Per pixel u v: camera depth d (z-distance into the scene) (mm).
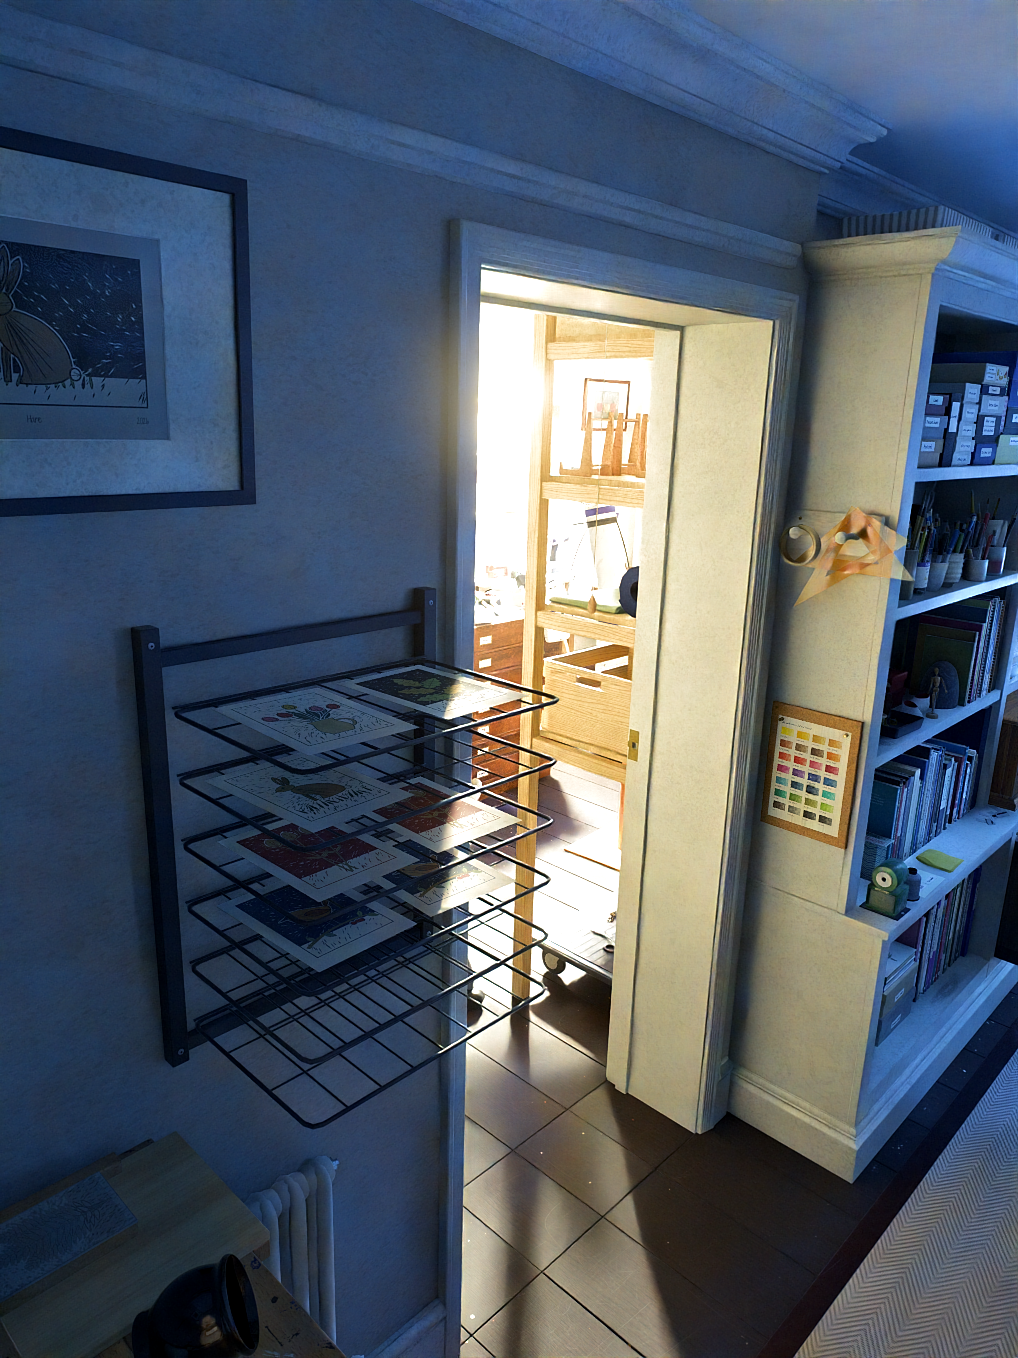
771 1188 2316
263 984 1354
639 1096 2603
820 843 2260
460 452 1386
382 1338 1717
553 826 4329
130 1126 1243
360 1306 1655
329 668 1323
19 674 1026
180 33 1010
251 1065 1369
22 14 885
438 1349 1818
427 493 1386
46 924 1105
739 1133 2492
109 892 1154
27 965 1099
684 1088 2484
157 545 1108
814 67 1652
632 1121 2523
